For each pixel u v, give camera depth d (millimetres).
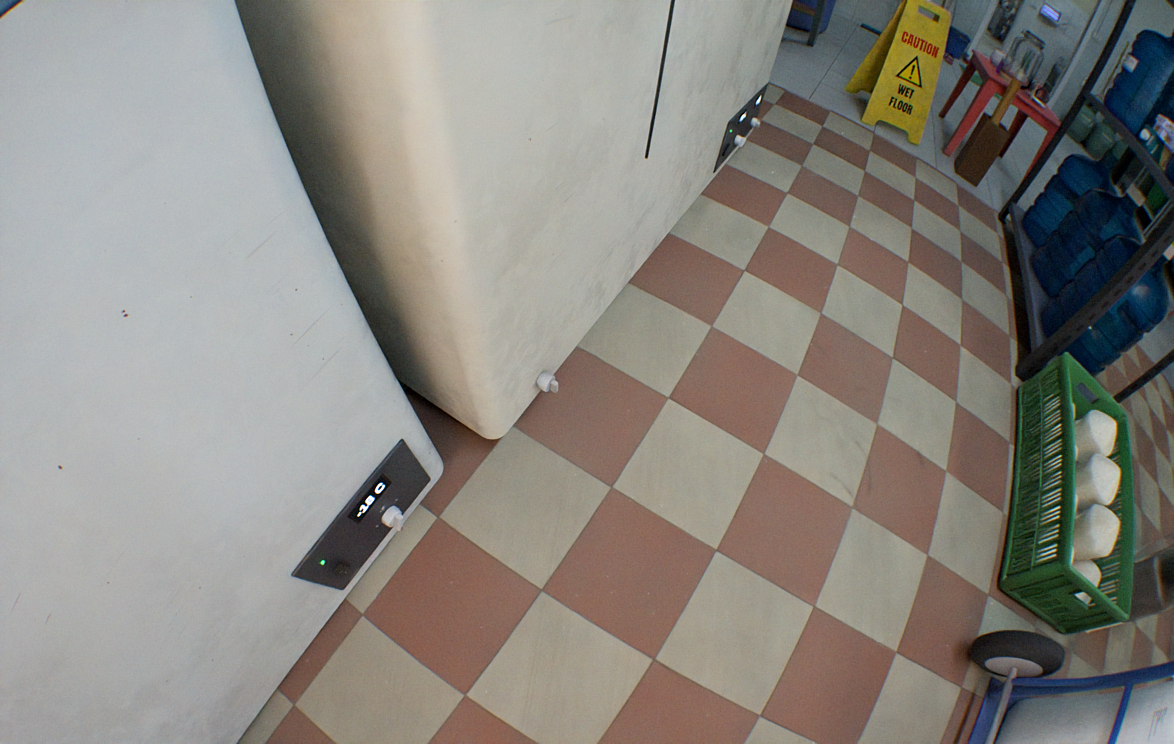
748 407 842
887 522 735
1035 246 1070
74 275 144
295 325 309
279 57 269
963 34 2530
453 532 720
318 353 346
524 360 642
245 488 335
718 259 1022
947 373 902
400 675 609
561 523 734
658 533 729
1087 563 548
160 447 240
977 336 967
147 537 251
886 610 658
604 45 367
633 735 578
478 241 392
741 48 709
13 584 142
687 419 827
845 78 1745
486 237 400
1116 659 515
